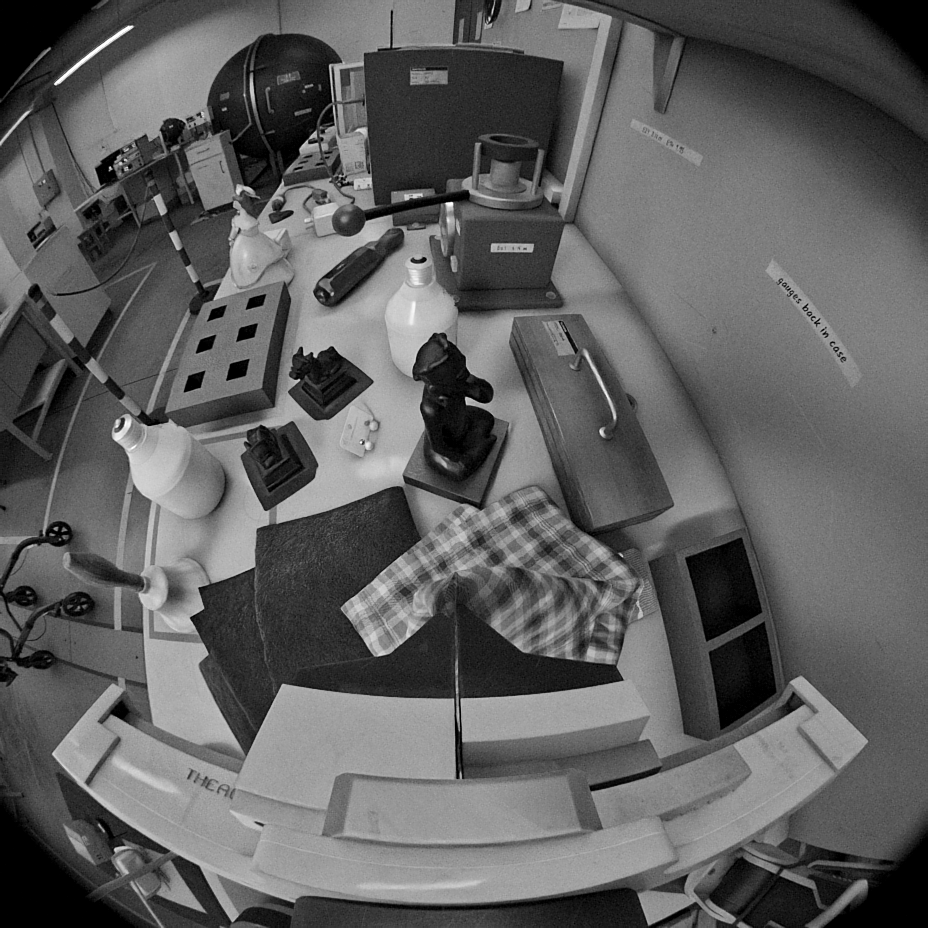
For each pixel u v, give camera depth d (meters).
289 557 0.287
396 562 0.287
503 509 0.338
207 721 0.216
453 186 0.423
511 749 0.051
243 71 1.304
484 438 0.346
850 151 0.100
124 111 1.338
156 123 1.831
